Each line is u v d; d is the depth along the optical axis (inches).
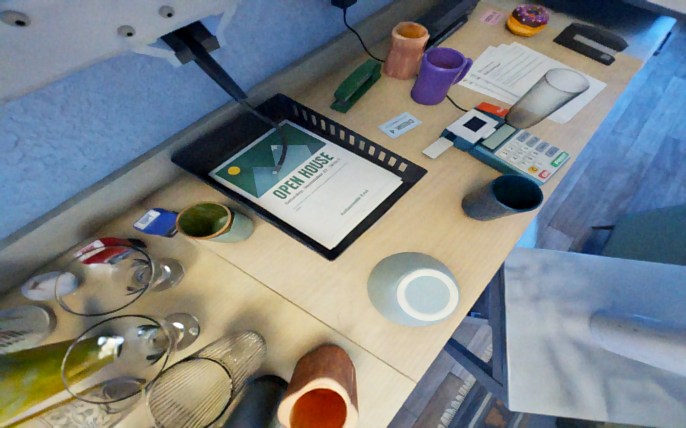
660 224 39.77
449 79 17.19
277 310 13.76
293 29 15.63
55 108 9.93
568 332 15.98
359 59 21.80
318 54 18.03
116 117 11.80
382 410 12.28
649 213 43.24
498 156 16.83
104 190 13.35
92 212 13.78
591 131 19.98
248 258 14.76
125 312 13.34
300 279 14.45
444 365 43.05
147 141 13.84
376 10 20.28
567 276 17.38
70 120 10.58
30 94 9.13
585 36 22.55
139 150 13.87
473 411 40.58
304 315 13.73
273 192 16.11
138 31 3.43
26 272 13.45
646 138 65.43
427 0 23.81
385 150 15.47
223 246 14.96
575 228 54.36
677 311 16.84
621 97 70.90
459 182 17.52
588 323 16.19
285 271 14.58
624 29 27.73
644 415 14.46
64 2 2.59
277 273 14.52
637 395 14.83
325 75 20.47
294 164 17.00
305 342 13.23
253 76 15.97
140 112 12.44
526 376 14.91
